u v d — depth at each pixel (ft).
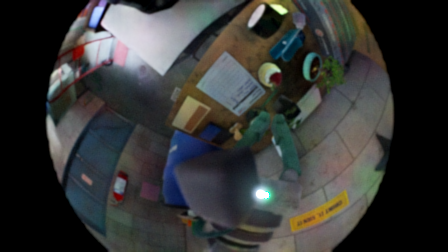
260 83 1.112
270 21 0.451
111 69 2.574
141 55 0.903
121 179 2.102
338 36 0.270
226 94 1.155
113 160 2.696
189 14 0.708
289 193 0.183
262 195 0.204
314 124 1.337
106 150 2.626
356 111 0.569
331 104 1.099
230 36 0.769
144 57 0.932
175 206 1.145
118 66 2.640
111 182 1.868
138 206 2.087
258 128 0.446
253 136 0.423
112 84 3.044
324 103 1.245
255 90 1.146
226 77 1.025
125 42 0.702
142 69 3.087
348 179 0.375
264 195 0.202
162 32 0.789
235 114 1.380
